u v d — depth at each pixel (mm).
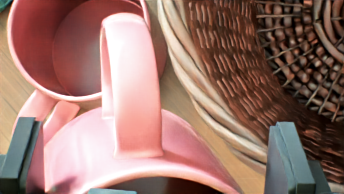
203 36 435
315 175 237
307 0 520
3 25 554
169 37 402
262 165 392
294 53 522
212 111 395
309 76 532
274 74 518
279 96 495
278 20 524
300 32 519
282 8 538
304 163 226
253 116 436
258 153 391
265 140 423
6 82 550
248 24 504
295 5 522
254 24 521
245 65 474
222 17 465
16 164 220
